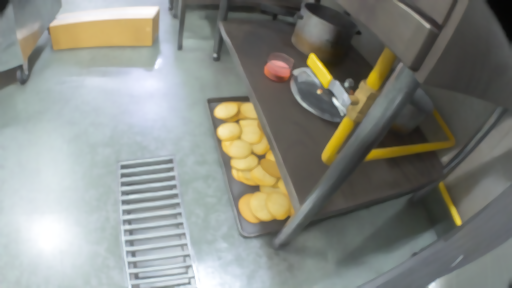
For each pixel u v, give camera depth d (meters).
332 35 0.807
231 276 0.628
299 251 0.701
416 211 0.865
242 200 0.745
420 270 0.140
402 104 0.273
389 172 0.651
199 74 1.052
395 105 0.276
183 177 0.764
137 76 0.983
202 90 0.996
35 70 0.914
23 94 0.815
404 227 0.812
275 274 0.651
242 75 0.773
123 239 0.620
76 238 0.582
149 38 1.085
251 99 0.727
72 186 0.663
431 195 0.846
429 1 0.156
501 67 0.207
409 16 0.180
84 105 0.845
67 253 0.551
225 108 0.928
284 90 0.750
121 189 0.700
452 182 0.741
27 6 0.636
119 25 0.998
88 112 0.830
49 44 1.052
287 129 0.658
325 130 0.686
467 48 0.168
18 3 0.546
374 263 0.714
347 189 0.588
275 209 0.730
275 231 0.724
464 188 0.686
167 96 0.943
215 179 0.782
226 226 0.705
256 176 0.778
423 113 0.669
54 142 0.728
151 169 0.763
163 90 0.959
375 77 0.324
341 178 0.405
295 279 0.651
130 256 0.622
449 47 0.165
